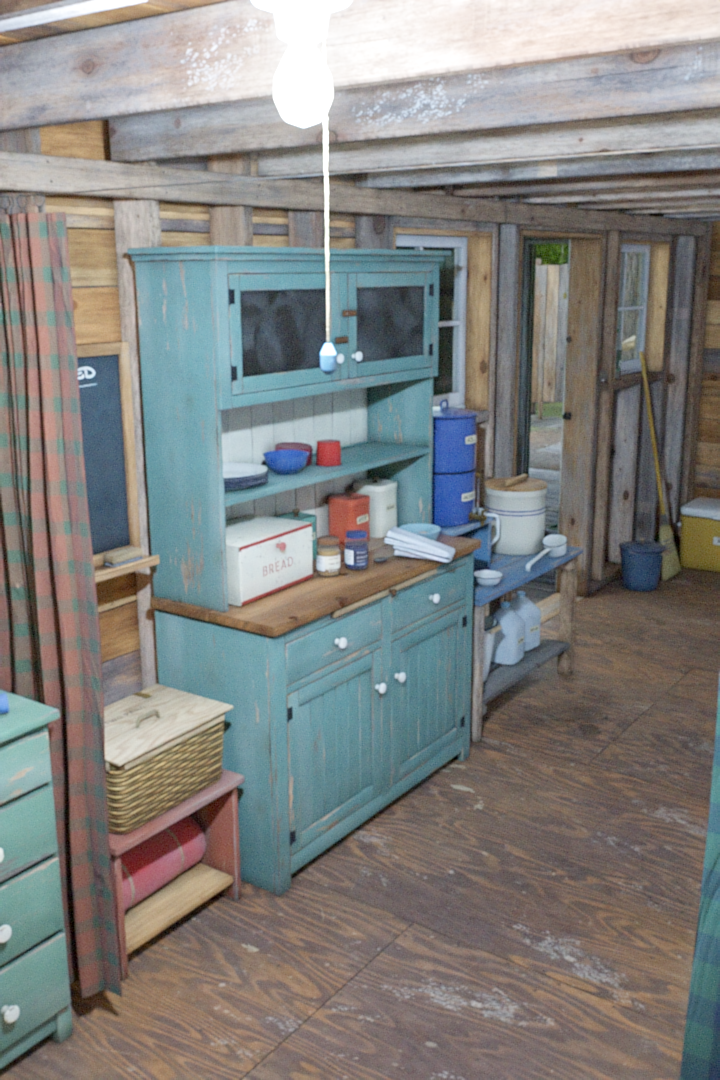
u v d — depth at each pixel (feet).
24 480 7.739
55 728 8.180
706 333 23.044
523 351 25.721
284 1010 8.830
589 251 18.443
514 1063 8.221
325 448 11.503
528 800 12.296
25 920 7.906
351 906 10.269
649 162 10.639
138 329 10.298
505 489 15.094
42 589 7.850
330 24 5.567
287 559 10.766
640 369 21.677
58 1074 8.143
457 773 12.969
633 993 9.006
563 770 13.026
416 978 9.217
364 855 11.164
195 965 9.412
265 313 9.925
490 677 14.615
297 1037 8.518
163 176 9.786
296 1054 8.333
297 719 10.273
